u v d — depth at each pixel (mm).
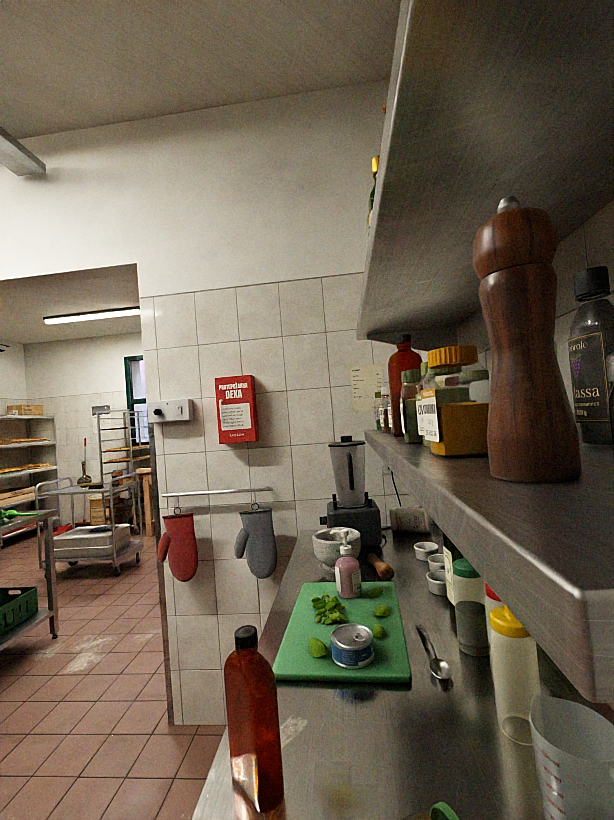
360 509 1401
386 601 973
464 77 280
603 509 177
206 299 1780
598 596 104
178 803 1392
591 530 151
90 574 3756
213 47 1510
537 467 242
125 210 1828
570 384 602
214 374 1770
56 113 1758
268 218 1757
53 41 1439
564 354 611
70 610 3013
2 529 2248
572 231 555
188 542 1682
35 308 4344
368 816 471
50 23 1375
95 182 1846
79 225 1851
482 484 254
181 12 1373
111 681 2107
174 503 1778
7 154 1717
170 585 1773
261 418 1744
